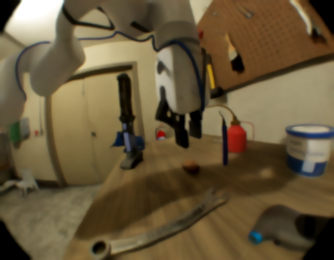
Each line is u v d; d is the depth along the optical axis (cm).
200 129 18.4
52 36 55.8
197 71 11.0
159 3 7.8
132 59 139.9
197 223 8.6
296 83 13.8
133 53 139.7
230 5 20.8
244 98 36.4
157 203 13.3
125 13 7.8
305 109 12.6
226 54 36.8
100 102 140.1
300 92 13.2
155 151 44.6
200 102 14.6
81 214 66.6
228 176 16.8
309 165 5.7
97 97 138.3
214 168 21.5
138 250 5.5
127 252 5.1
